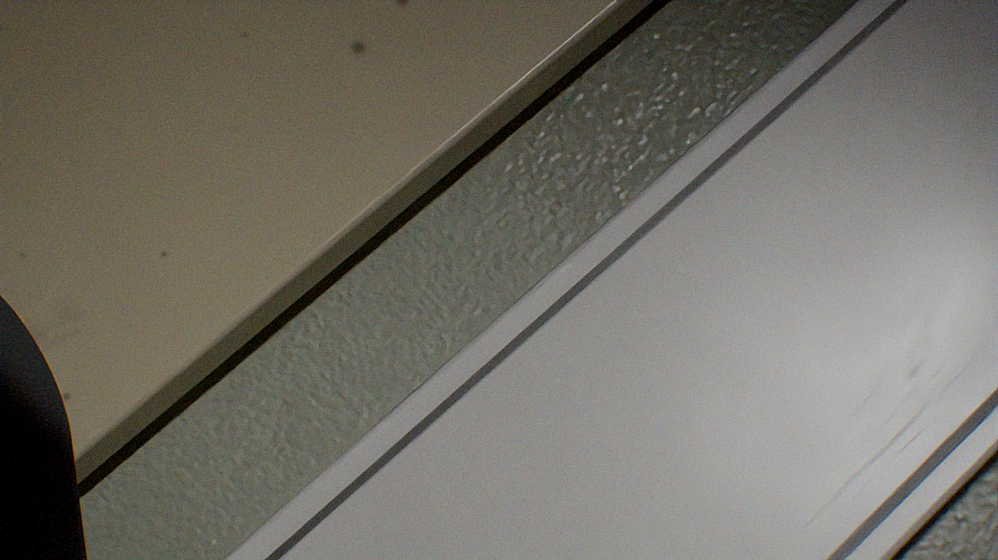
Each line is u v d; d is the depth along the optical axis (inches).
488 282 19.94
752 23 21.23
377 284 19.85
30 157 18.81
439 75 19.43
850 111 19.15
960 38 19.53
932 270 18.60
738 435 17.87
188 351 18.22
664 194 18.82
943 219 18.80
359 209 18.85
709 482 17.69
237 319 18.38
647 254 18.46
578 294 18.27
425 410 17.88
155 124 19.03
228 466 19.06
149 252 18.54
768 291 18.40
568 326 18.14
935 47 19.47
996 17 19.65
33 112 18.98
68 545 3.32
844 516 17.66
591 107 20.74
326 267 19.07
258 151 19.00
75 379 18.04
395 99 19.30
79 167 18.81
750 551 17.49
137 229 18.62
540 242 20.14
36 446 3.38
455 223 20.15
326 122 19.16
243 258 18.59
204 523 18.84
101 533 18.74
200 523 18.84
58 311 18.27
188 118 19.07
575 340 18.10
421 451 17.61
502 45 19.60
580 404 17.88
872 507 17.71
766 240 18.59
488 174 20.37
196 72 19.26
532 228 20.19
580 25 19.74
